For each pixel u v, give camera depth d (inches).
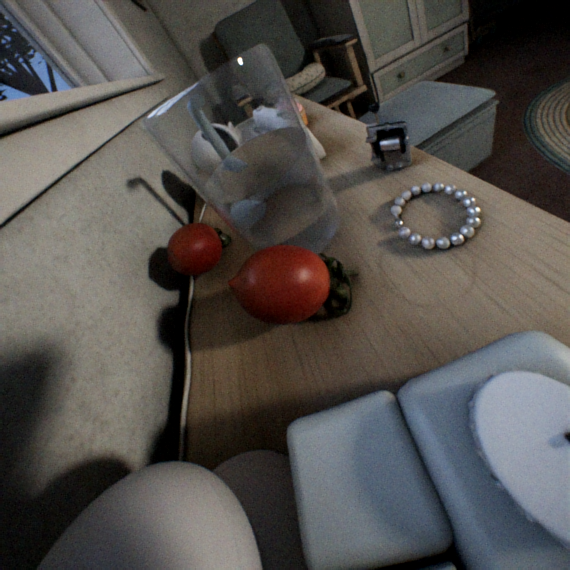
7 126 5.33
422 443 2.40
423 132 27.95
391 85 60.22
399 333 5.08
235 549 1.98
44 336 4.53
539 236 5.02
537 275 4.51
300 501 2.42
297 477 2.60
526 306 4.22
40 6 16.94
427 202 7.47
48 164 6.55
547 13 63.97
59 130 7.65
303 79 46.46
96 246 7.29
